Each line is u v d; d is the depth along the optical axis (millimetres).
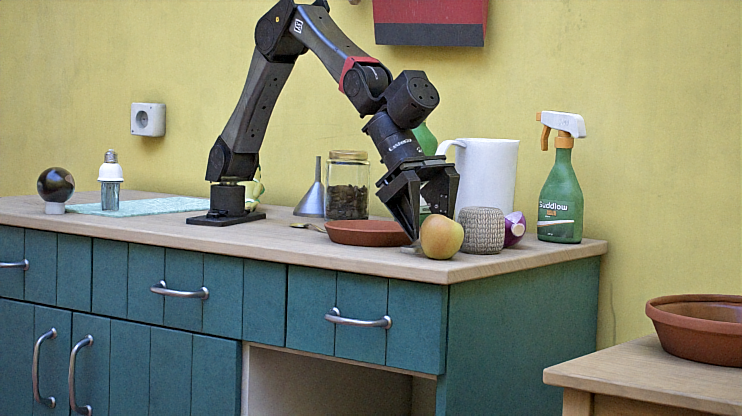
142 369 2379
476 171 2347
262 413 2306
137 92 3092
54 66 3242
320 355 2179
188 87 3003
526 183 2537
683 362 1985
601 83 2439
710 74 2323
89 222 2424
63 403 2499
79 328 2464
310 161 2822
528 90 2524
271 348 2236
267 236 2312
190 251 2299
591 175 2461
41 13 3257
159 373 2356
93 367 2449
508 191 2364
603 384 1853
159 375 2357
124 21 3102
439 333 2025
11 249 2557
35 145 3296
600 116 2444
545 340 2297
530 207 2535
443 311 2025
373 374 2569
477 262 2080
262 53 2369
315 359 2416
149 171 3085
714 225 2335
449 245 2073
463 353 2079
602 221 2454
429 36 2591
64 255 2475
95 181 3185
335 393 2474
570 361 1963
